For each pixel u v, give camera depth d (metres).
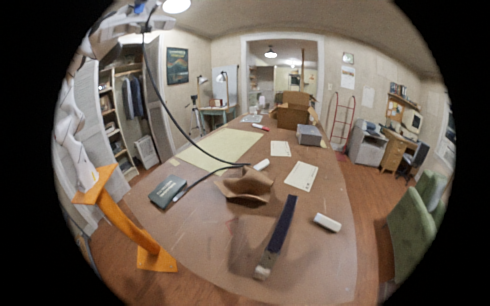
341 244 0.157
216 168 0.396
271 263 0.120
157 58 0.951
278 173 0.378
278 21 1.433
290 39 1.659
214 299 0.372
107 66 0.590
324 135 0.657
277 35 1.652
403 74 0.859
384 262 0.307
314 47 2.509
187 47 1.578
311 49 2.740
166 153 1.623
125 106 1.300
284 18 1.295
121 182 1.010
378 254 0.428
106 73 0.673
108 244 0.352
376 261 0.377
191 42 1.602
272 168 0.401
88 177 0.203
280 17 1.278
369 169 1.604
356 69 1.432
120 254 0.366
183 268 0.559
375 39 0.832
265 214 0.251
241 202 0.282
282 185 0.332
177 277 0.466
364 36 0.957
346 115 1.903
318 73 1.778
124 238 0.553
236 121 0.871
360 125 1.635
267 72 4.778
